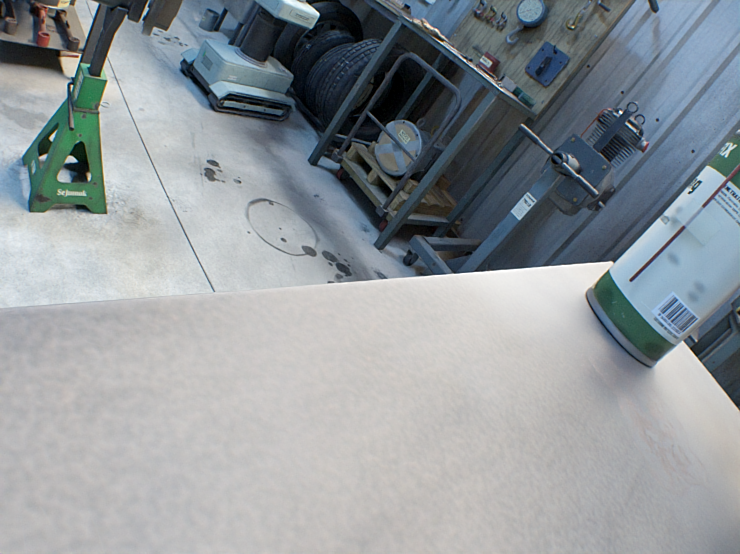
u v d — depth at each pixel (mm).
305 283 1620
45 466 58
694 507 166
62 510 56
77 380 72
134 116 1753
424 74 2780
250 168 1982
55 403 66
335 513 83
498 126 2463
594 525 122
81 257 1128
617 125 1655
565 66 1867
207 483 73
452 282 184
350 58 2299
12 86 1416
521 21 1916
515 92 1992
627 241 2062
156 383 81
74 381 71
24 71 1521
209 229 1528
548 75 1911
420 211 2303
